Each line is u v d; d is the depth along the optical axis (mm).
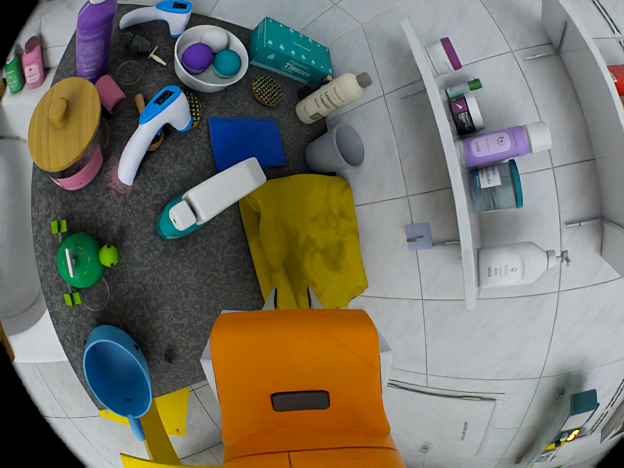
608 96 128
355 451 50
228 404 57
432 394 476
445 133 302
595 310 226
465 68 383
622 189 148
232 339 64
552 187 307
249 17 409
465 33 361
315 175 513
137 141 216
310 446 50
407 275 525
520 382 326
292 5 406
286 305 376
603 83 129
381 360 132
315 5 421
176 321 265
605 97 138
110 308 185
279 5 396
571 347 253
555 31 197
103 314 172
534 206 335
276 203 396
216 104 375
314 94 494
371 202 572
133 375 172
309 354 68
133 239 239
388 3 435
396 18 454
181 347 257
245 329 68
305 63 489
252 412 57
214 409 774
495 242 392
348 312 84
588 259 254
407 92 476
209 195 142
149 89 266
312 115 524
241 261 380
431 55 329
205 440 631
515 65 312
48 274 106
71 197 159
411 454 525
